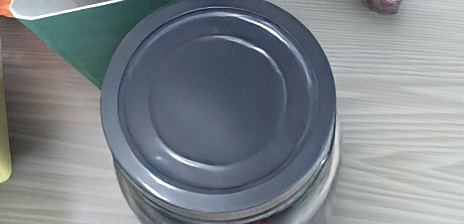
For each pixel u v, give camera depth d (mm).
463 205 427
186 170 287
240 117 292
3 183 442
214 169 287
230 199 282
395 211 428
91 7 340
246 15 303
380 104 445
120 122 293
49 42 366
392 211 428
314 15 462
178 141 291
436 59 451
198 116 293
